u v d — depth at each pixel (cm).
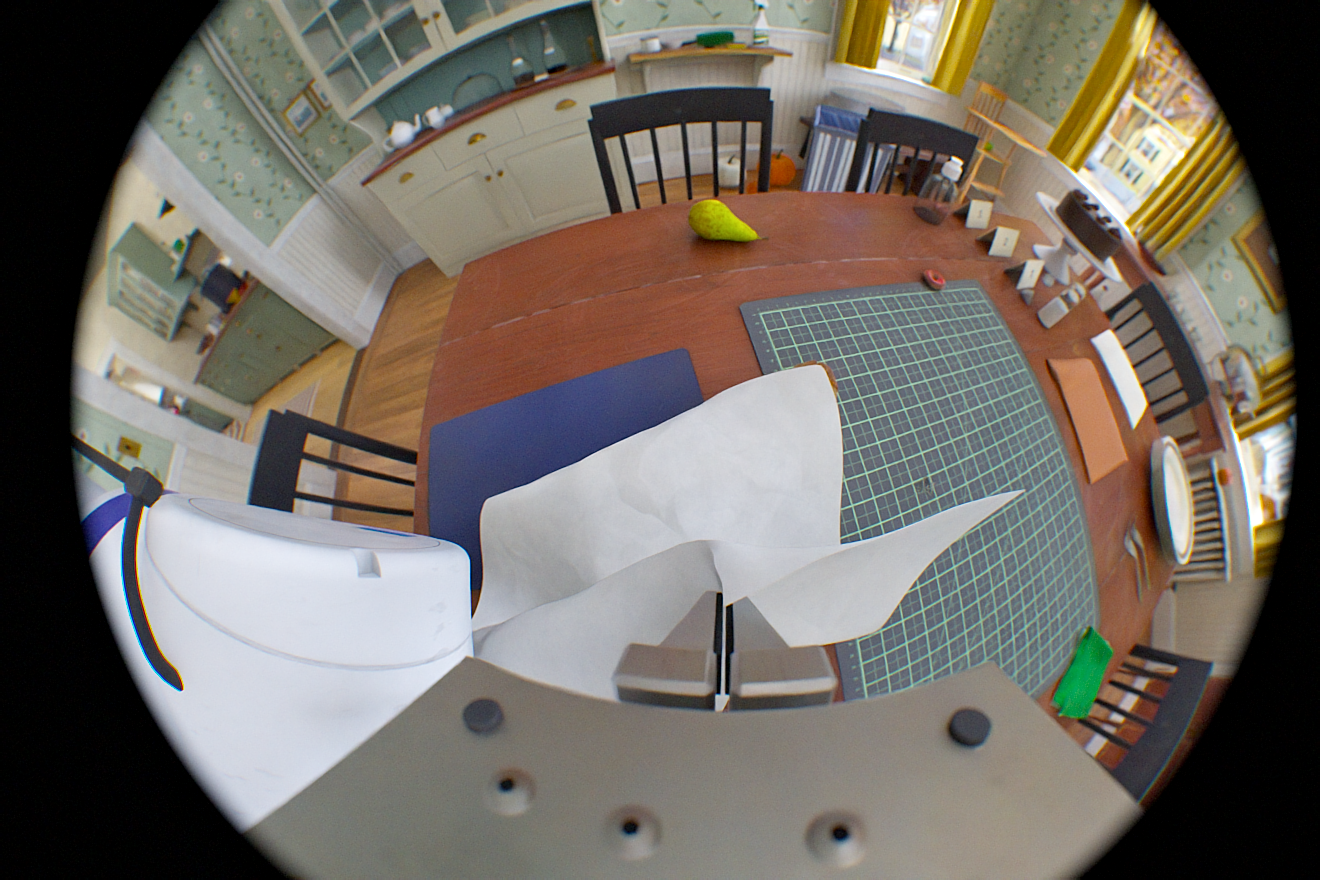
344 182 95.4
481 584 23.8
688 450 23.0
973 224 39.5
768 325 32.5
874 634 19.7
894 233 38.7
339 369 144.2
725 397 26.8
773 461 22.7
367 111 64.9
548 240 42.9
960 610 18.9
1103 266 22.6
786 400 24.7
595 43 86.3
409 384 128.3
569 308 36.2
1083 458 21.4
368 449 38.3
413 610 6.3
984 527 21.6
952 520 10.6
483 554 22.4
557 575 20.4
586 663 9.6
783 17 80.1
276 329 108.1
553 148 108.6
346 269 125.2
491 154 100.6
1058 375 26.1
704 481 22.0
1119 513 16.7
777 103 130.8
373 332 152.0
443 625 7.5
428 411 32.4
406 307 155.3
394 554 6.7
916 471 24.9
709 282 35.9
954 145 40.2
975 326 30.8
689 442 23.4
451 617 8.1
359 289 139.1
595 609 11.1
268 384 144.6
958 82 85.2
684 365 31.2
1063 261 32.0
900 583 15.2
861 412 27.8
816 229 39.2
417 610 6.5
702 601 7.5
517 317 36.7
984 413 26.2
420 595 6.8
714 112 45.1
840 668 18.9
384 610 5.3
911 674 17.4
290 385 152.0
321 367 150.2
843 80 111.4
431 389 33.8
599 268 38.6
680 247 38.9
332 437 31.3
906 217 40.6
